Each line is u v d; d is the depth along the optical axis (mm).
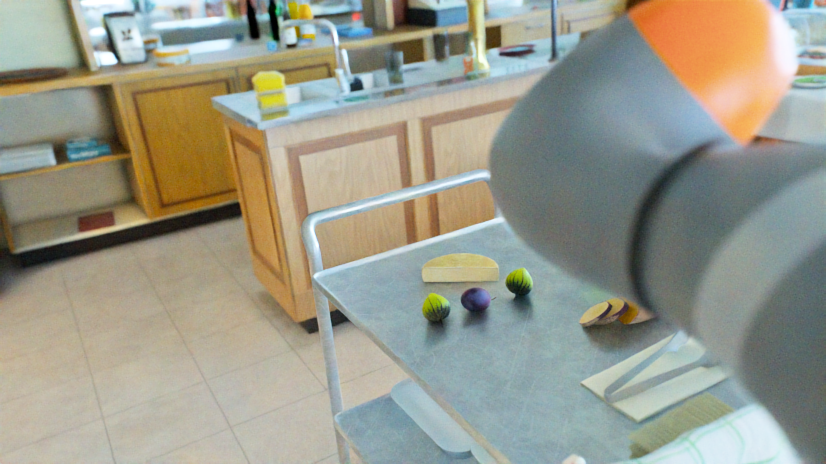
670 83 467
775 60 478
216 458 2265
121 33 3952
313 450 2250
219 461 2250
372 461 1368
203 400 2557
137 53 4010
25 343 3078
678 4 481
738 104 472
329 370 1464
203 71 3914
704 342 392
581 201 445
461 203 3026
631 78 472
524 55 3277
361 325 1183
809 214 338
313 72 4205
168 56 3808
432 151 2889
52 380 2788
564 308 1188
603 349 1067
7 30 3855
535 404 959
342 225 2778
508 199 504
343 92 2756
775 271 337
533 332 1126
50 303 3410
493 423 929
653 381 959
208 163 4060
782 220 344
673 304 401
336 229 2770
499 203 523
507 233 1501
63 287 3563
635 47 477
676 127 470
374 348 2765
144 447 2355
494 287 1278
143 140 3866
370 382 2557
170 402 2568
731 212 364
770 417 351
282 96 2637
